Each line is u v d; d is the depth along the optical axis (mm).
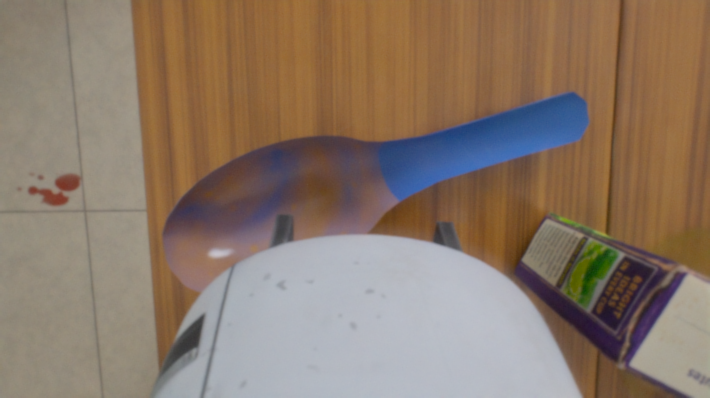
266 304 75
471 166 163
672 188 171
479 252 175
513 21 163
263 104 169
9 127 923
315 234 165
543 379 69
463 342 68
